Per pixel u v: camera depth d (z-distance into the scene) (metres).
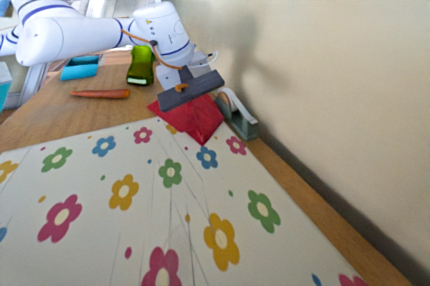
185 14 0.887
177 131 0.299
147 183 0.204
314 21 0.279
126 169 0.220
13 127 0.280
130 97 0.405
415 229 0.159
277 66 0.326
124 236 0.155
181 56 0.293
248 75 0.392
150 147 0.259
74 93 0.390
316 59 0.265
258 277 0.136
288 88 0.298
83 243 0.148
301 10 0.304
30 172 0.207
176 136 0.286
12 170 0.208
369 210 0.186
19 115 0.311
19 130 0.274
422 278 0.151
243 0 0.462
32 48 0.185
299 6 0.309
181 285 0.129
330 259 0.149
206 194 0.196
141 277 0.132
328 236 0.166
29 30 0.207
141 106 0.370
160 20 0.270
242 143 0.281
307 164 0.249
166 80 0.319
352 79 0.221
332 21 0.255
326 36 0.259
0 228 0.154
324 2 0.271
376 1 0.214
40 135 0.267
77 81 0.471
